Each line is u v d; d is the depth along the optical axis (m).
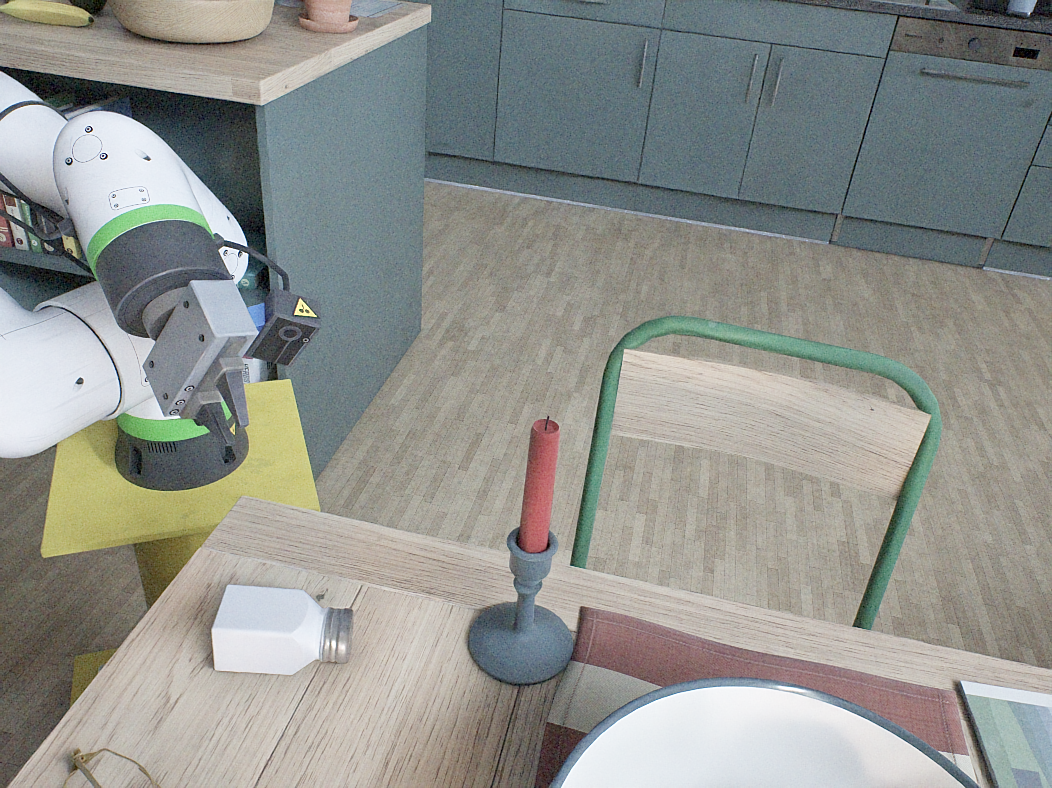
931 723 0.650
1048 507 2.137
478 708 0.629
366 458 2.065
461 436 2.174
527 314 2.764
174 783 0.560
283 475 1.060
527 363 2.505
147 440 0.992
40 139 0.904
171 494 1.014
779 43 3.106
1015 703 0.668
